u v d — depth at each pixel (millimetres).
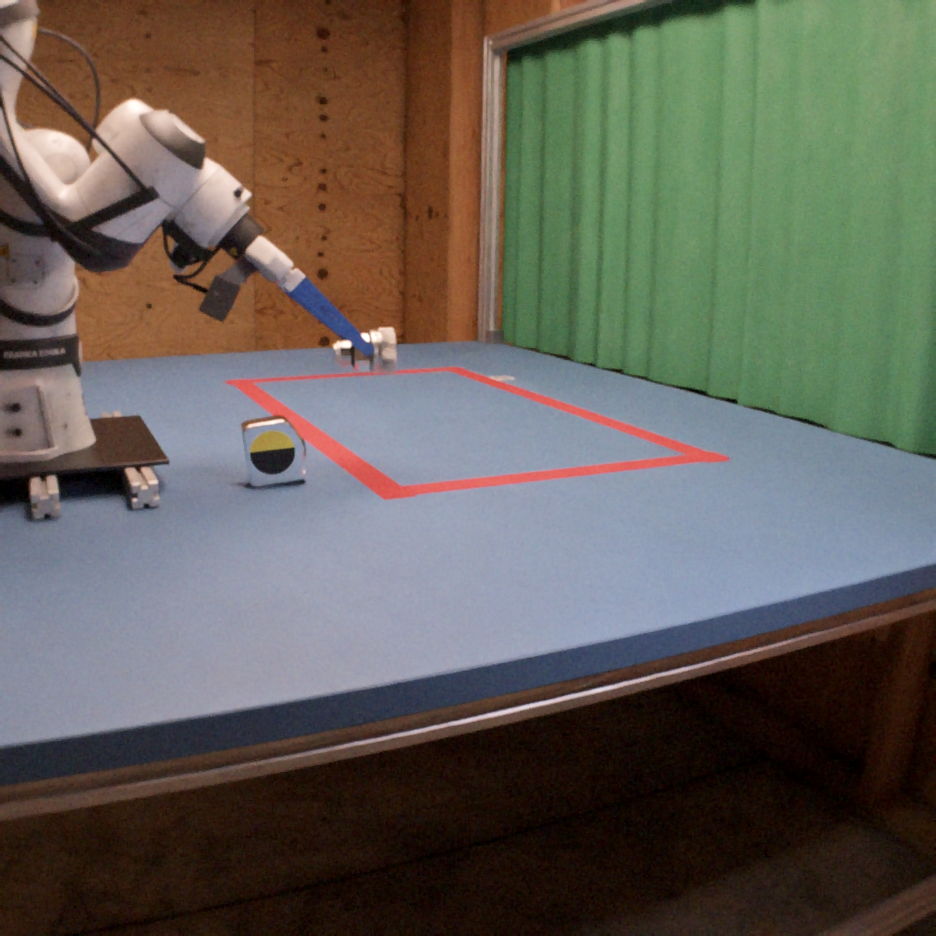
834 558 897
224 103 3133
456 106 2846
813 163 1494
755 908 1382
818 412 1550
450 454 1285
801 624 828
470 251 2983
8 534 915
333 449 1301
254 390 1747
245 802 1654
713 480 1177
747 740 1891
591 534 963
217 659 666
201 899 1383
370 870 1480
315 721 623
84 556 862
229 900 1386
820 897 1399
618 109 1961
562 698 726
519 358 2221
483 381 1884
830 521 1015
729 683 2070
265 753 632
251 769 622
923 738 1576
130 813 1594
